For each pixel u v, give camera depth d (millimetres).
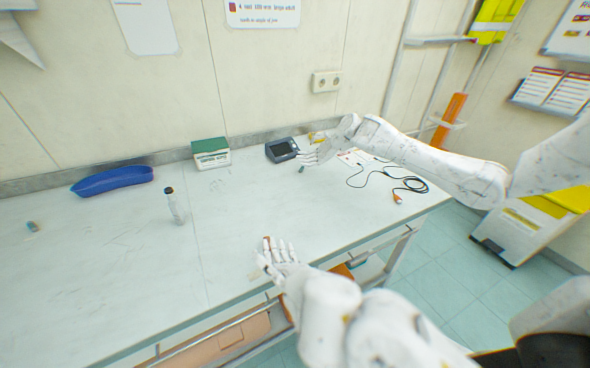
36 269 554
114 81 726
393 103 1396
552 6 1231
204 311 483
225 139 932
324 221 696
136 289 518
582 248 1379
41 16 586
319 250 611
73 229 655
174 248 609
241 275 549
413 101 1473
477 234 1588
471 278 1416
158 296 506
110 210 719
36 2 570
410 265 1483
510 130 1535
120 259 579
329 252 606
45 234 639
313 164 827
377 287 1311
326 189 822
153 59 740
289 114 1097
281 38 884
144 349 507
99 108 748
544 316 387
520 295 1334
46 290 513
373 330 226
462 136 1815
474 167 491
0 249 598
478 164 499
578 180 375
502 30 1315
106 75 709
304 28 902
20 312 475
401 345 215
